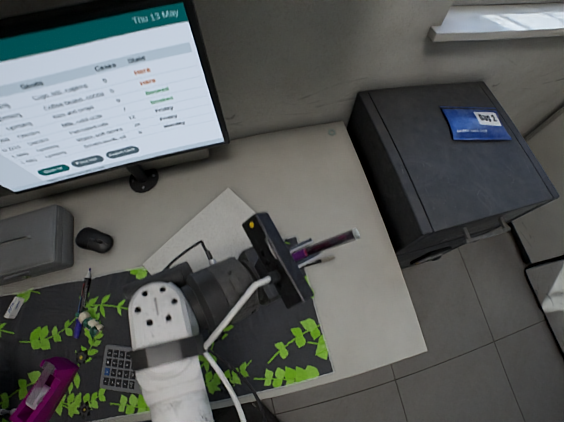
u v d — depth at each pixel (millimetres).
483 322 1304
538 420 1121
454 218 590
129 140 513
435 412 1143
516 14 612
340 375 572
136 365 243
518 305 1337
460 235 763
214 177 751
